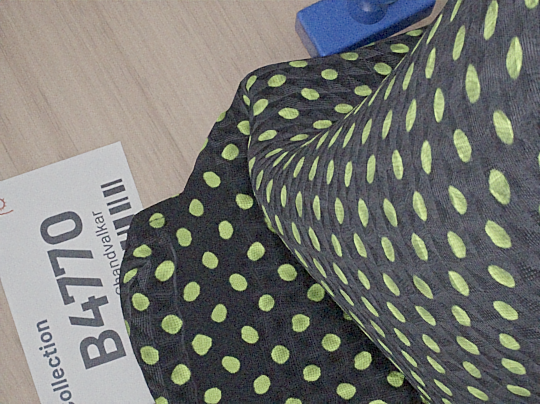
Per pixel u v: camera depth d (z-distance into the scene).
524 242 0.268
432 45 0.291
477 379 0.346
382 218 0.326
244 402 0.504
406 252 0.321
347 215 0.352
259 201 0.454
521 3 0.230
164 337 0.499
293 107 0.493
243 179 0.520
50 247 0.523
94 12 0.547
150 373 0.501
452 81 0.269
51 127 0.535
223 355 0.506
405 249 0.320
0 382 0.510
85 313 0.517
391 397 0.504
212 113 0.538
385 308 0.362
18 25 0.545
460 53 0.264
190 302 0.502
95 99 0.538
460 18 0.269
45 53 0.542
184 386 0.498
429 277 0.317
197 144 0.535
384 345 0.399
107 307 0.518
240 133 0.529
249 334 0.512
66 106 0.537
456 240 0.291
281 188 0.420
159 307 0.498
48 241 0.524
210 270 0.508
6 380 0.511
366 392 0.507
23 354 0.513
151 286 0.497
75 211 0.527
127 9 0.548
